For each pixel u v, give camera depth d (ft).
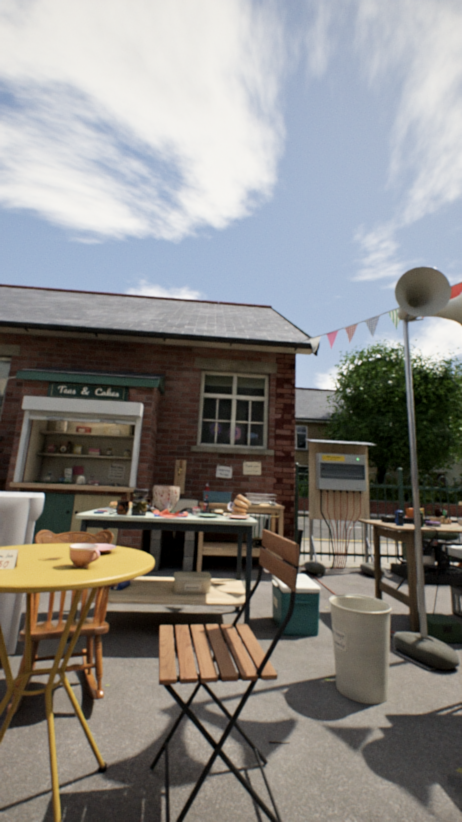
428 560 14.408
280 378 17.559
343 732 5.064
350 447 16.254
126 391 14.675
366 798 3.989
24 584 3.040
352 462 15.663
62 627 5.513
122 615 9.095
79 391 14.526
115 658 6.875
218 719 5.220
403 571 14.578
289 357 17.812
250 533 8.204
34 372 14.352
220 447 16.503
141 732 4.875
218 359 17.485
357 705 5.720
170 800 3.850
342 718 5.375
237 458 16.609
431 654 7.075
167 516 8.202
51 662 6.616
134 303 25.910
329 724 5.223
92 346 17.153
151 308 24.030
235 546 14.610
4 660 3.579
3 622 6.411
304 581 9.004
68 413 14.177
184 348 17.487
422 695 6.092
